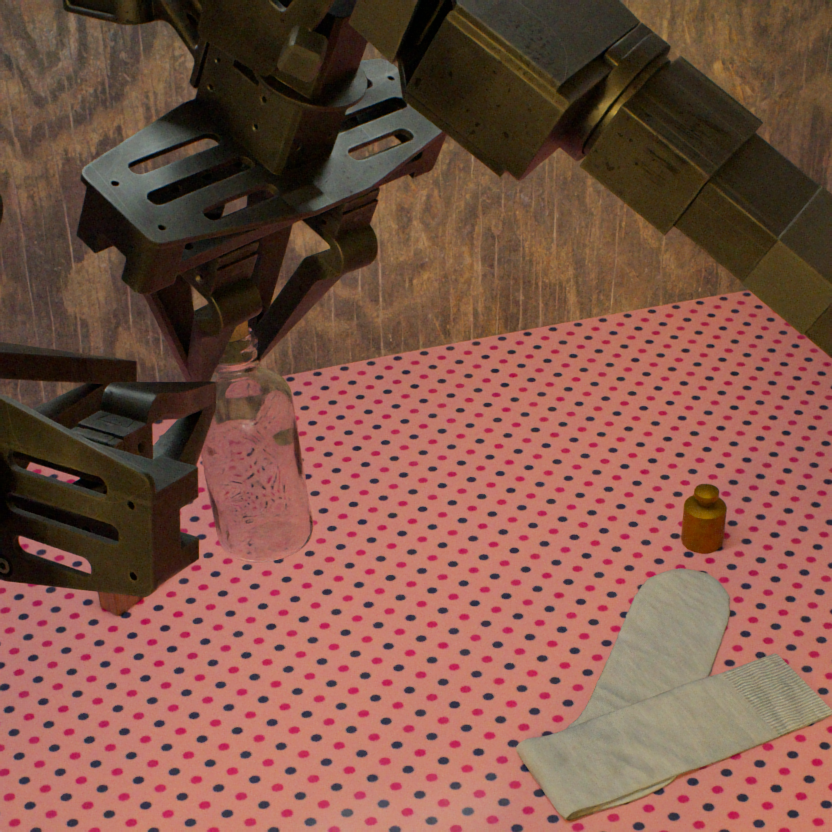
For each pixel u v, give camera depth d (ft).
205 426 2.048
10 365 1.955
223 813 3.370
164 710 3.596
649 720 3.522
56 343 4.285
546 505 4.104
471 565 3.938
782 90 4.482
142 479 1.699
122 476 1.711
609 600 3.834
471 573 3.916
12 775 3.458
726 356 4.594
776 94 4.485
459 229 4.450
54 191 4.030
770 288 1.687
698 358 4.588
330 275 2.132
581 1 1.672
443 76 1.636
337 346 4.556
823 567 3.907
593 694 3.596
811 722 3.520
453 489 4.159
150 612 3.837
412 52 1.714
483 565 3.937
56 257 4.139
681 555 3.950
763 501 4.100
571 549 3.975
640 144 1.656
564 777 3.392
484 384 4.507
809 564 3.917
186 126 1.951
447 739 3.514
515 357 4.605
